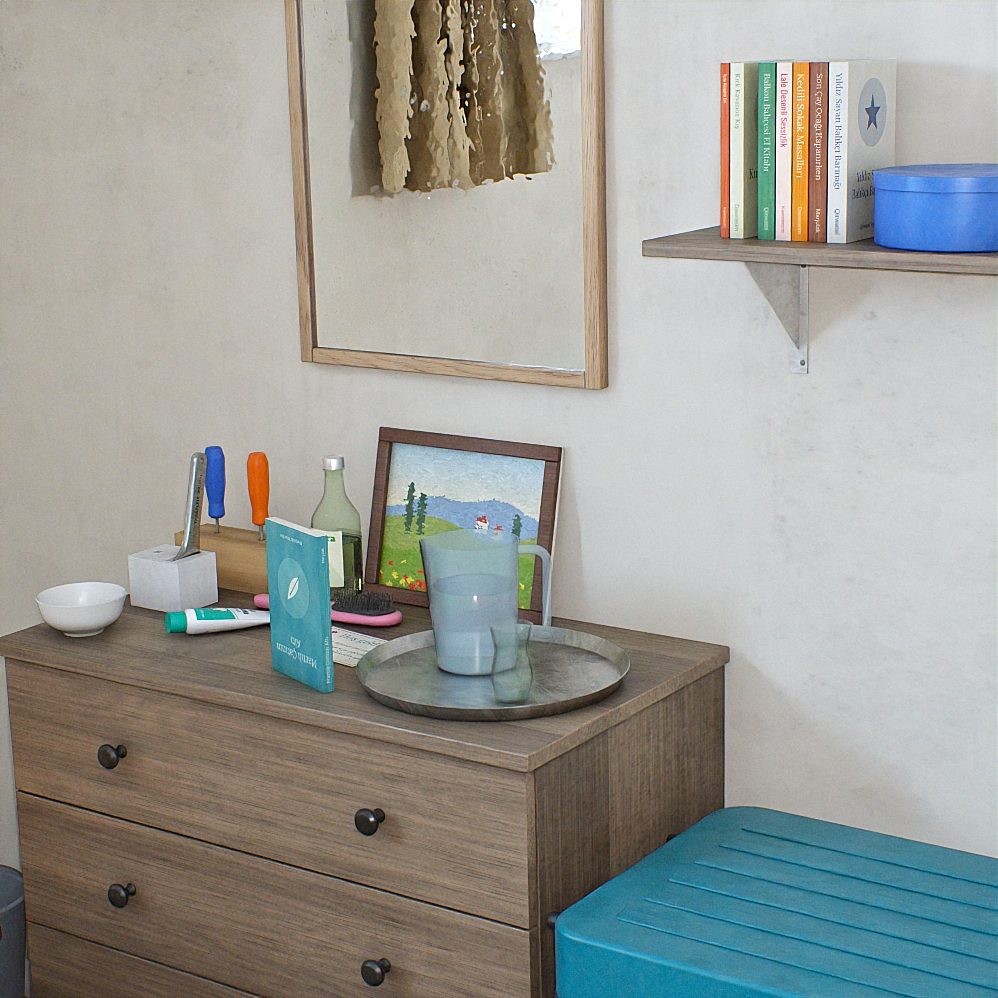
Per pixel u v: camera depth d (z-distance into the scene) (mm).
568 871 2378
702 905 2232
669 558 2665
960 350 2379
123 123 3058
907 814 2542
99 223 3128
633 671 2541
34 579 3378
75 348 3213
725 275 2534
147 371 3134
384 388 2877
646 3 2520
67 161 3140
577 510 2732
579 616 2765
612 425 2673
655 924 2189
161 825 2639
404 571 2860
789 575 2568
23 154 3191
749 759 2657
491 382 2770
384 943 2457
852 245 2238
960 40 2304
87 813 2717
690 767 2598
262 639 2710
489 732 2338
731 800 2686
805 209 2276
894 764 2538
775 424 2536
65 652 2674
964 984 2045
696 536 2635
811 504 2531
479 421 2794
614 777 2442
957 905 2224
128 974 2736
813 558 2544
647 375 2627
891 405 2443
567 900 2384
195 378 3080
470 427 2805
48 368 3257
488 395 2777
